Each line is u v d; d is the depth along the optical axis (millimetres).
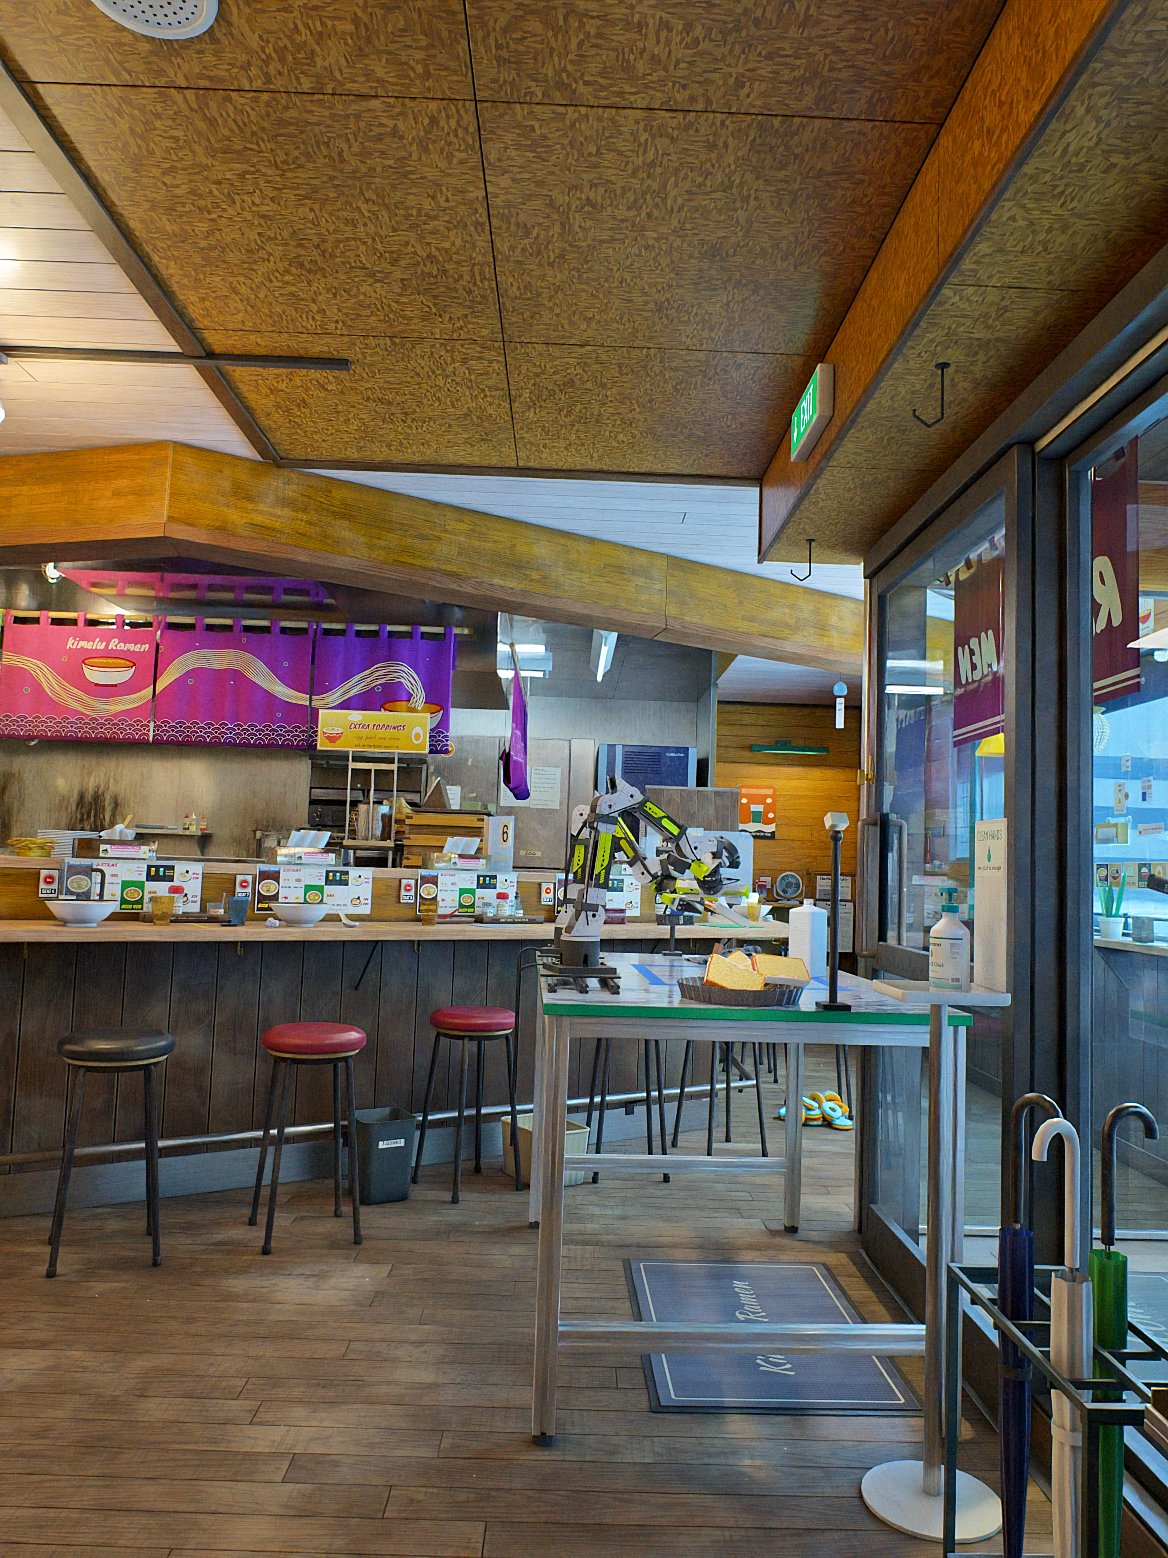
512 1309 2781
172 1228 3284
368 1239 3256
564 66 1865
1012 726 2324
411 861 5050
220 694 5180
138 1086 3549
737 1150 4459
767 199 2216
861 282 2516
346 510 3956
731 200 2224
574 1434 2178
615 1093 4566
